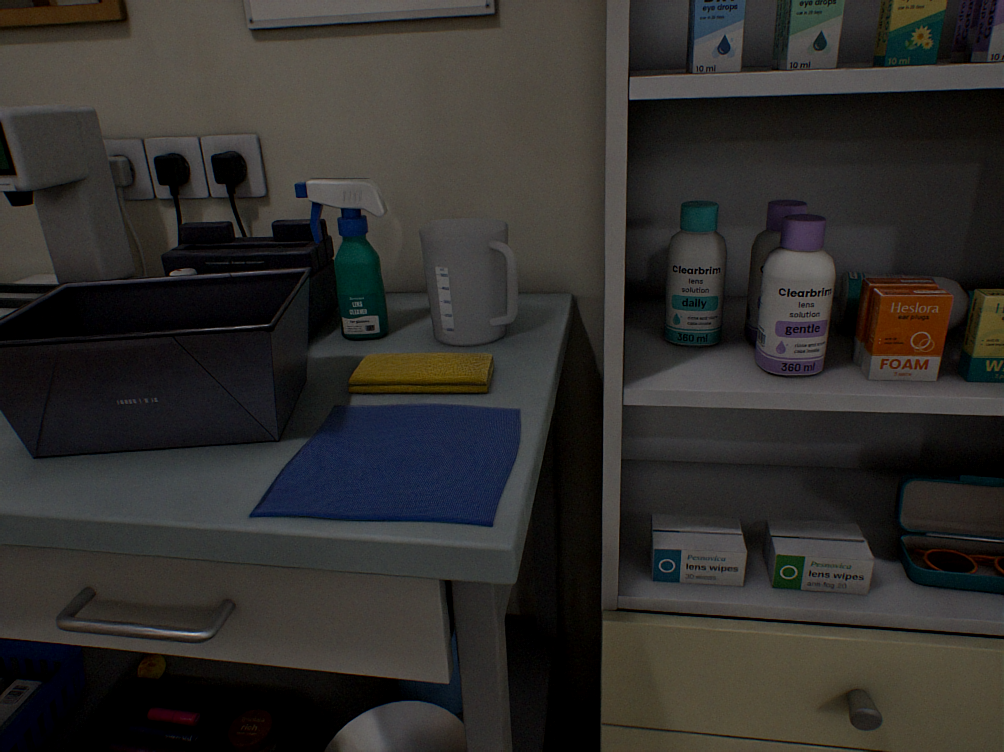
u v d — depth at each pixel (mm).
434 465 564
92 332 706
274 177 973
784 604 754
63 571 585
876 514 892
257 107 939
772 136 847
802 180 861
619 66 575
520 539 495
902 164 837
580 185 914
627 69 575
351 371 748
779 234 724
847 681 752
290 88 923
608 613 780
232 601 568
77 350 550
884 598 755
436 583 527
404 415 646
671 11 813
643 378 702
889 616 735
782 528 800
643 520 903
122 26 926
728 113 845
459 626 560
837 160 846
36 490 553
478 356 726
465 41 869
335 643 568
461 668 577
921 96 807
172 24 915
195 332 547
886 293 649
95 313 702
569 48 854
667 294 768
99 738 980
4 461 598
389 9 858
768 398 664
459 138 915
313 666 582
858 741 781
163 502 531
